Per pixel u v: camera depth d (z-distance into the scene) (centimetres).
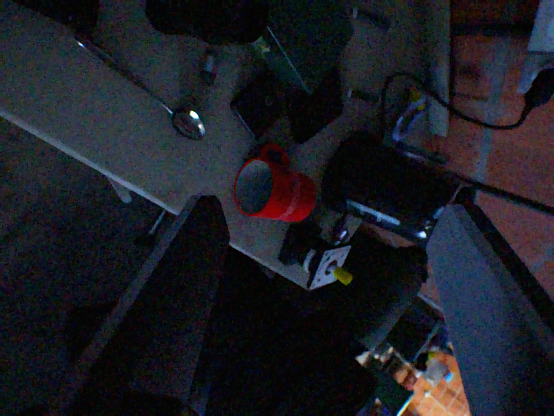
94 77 24.2
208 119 32.8
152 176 31.5
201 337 7.2
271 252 53.0
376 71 49.1
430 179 43.1
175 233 6.9
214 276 8.0
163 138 30.4
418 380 794.3
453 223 7.1
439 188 41.7
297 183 37.7
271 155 41.8
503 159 72.4
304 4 27.2
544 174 67.8
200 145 33.6
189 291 6.4
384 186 46.1
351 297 127.5
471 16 49.6
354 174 49.4
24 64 21.2
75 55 22.8
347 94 46.8
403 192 44.3
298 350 106.8
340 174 51.2
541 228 85.5
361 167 48.9
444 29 50.0
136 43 25.1
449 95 66.8
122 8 23.4
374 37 44.9
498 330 5.3
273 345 107.7
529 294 5.0
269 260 53.7
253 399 96.4
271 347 107.1
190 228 7.0
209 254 7.5
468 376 6.2
